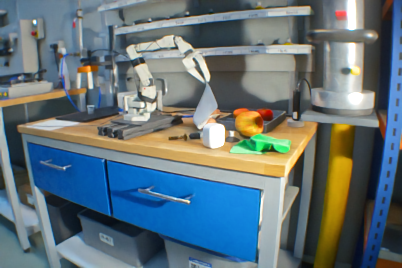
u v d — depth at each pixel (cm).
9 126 263.1
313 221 125.0
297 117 95.5
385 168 67.7
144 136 91.4
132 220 92.7
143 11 149.8
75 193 107.4
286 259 125.7
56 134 104.4
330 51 62.3
